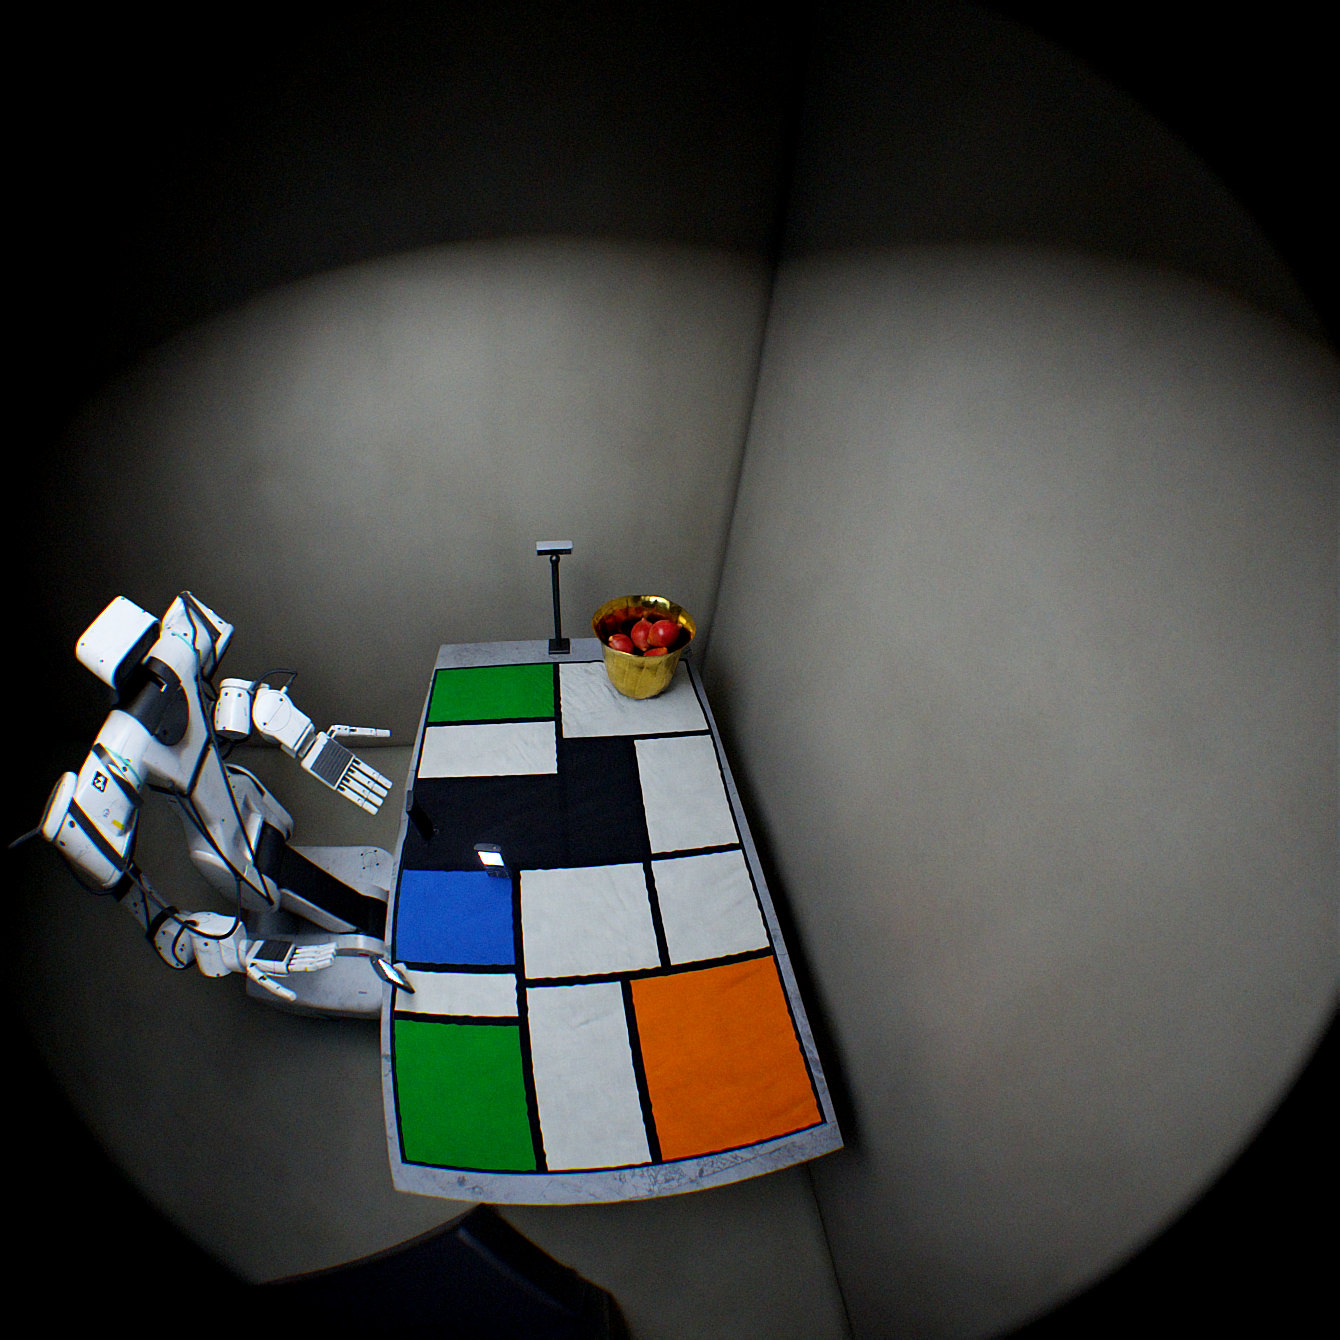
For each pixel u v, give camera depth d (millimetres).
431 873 773
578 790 969
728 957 728
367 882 1054
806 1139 466
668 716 1160
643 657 1034
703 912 793
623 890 811
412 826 840
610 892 805
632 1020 627
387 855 1134
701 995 671
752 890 834
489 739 1040
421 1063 501
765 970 712
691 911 792
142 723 341
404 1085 461
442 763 969
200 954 381
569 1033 596
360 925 882
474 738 1036
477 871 796
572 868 832
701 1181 411
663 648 1125
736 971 709
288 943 518
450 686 1150
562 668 1249
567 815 920
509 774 976
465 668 1207
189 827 481
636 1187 397
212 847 461
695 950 735
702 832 925
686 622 1158
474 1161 388
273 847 679
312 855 1065
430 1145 389
